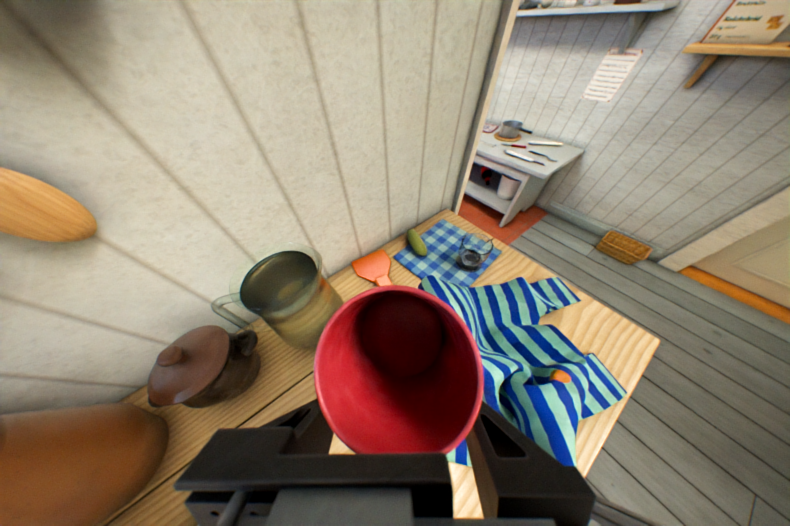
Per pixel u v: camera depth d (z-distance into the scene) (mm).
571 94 1276
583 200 1498
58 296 215
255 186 262
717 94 916
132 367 317
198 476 62
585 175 1418
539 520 51
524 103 1487
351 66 243
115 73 156
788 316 1082
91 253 210
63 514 196
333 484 57
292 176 282
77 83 149
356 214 399
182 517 251
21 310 205
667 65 976
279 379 340
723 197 1034
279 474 60
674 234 1228
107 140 173
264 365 355
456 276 441
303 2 190
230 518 56
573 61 1202
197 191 230
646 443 824
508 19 314
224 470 63
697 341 1043
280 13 186
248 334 313
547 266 1384
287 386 333
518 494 68
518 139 1491
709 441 817
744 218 1006
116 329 269
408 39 262
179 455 288
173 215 231
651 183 1200
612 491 752
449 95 354
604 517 499
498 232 1613
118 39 148
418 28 261
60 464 196
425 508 59
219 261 295
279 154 256
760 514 699
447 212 581
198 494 66
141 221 218
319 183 312
